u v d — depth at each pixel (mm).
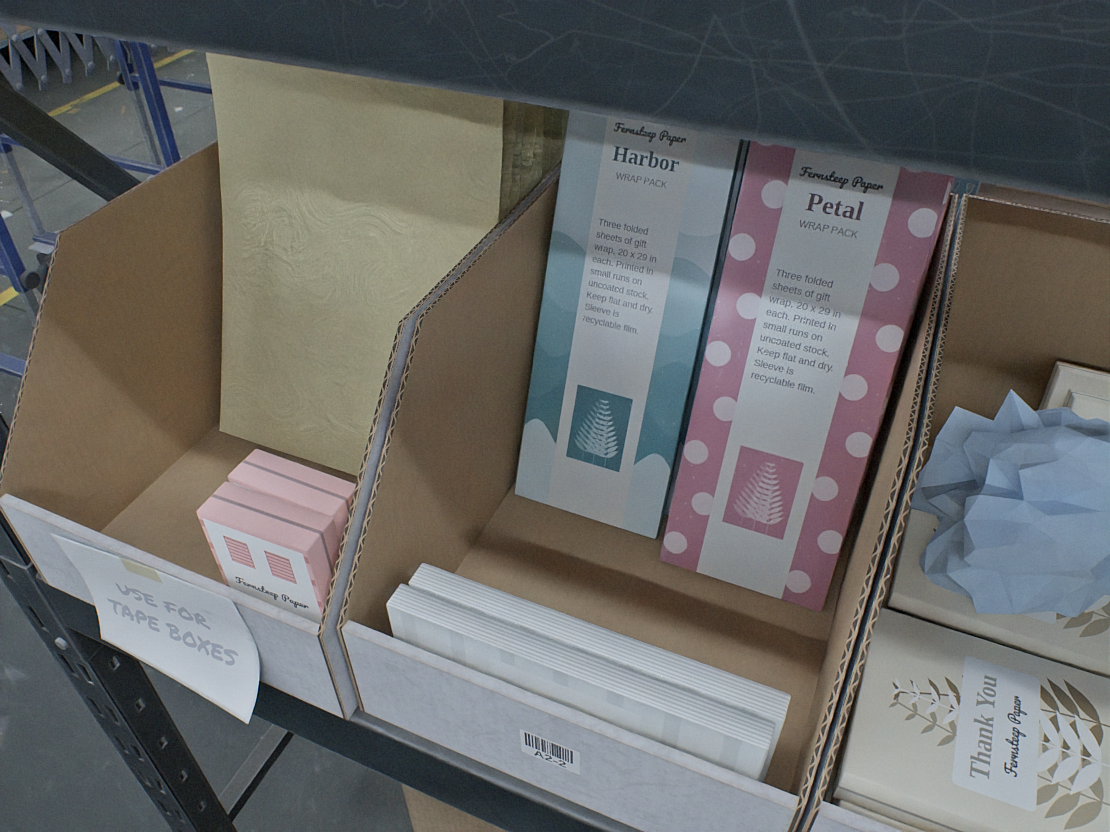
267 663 611
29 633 1536
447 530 671
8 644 1518
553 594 691
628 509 729
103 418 714
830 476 639
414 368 552
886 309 593
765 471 657
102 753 1365
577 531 741
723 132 243
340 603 559
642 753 493
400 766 631
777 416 642
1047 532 483
